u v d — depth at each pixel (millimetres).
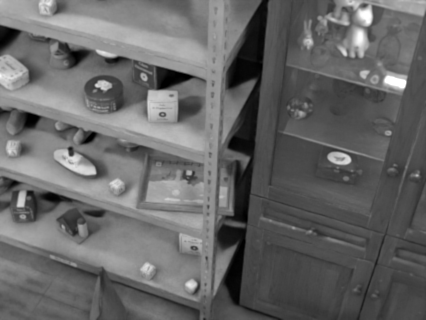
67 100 2258
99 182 2511
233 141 2668
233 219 2958
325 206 2229
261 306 2721
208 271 2517
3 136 2653
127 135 2192
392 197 2101
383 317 2510
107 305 2568
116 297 2719
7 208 2963
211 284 2572
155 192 2475
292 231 2365
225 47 1858
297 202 2262
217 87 1927
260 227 2410
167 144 2156
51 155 2593
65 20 2007
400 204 2108
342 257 2362
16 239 2856
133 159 2591
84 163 2523
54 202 2993
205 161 2140
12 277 2921
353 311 2537
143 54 1946
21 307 2825
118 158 2592
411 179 1985
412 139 1932
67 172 2539
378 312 2492
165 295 2731
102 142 2645
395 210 2132
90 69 2365
